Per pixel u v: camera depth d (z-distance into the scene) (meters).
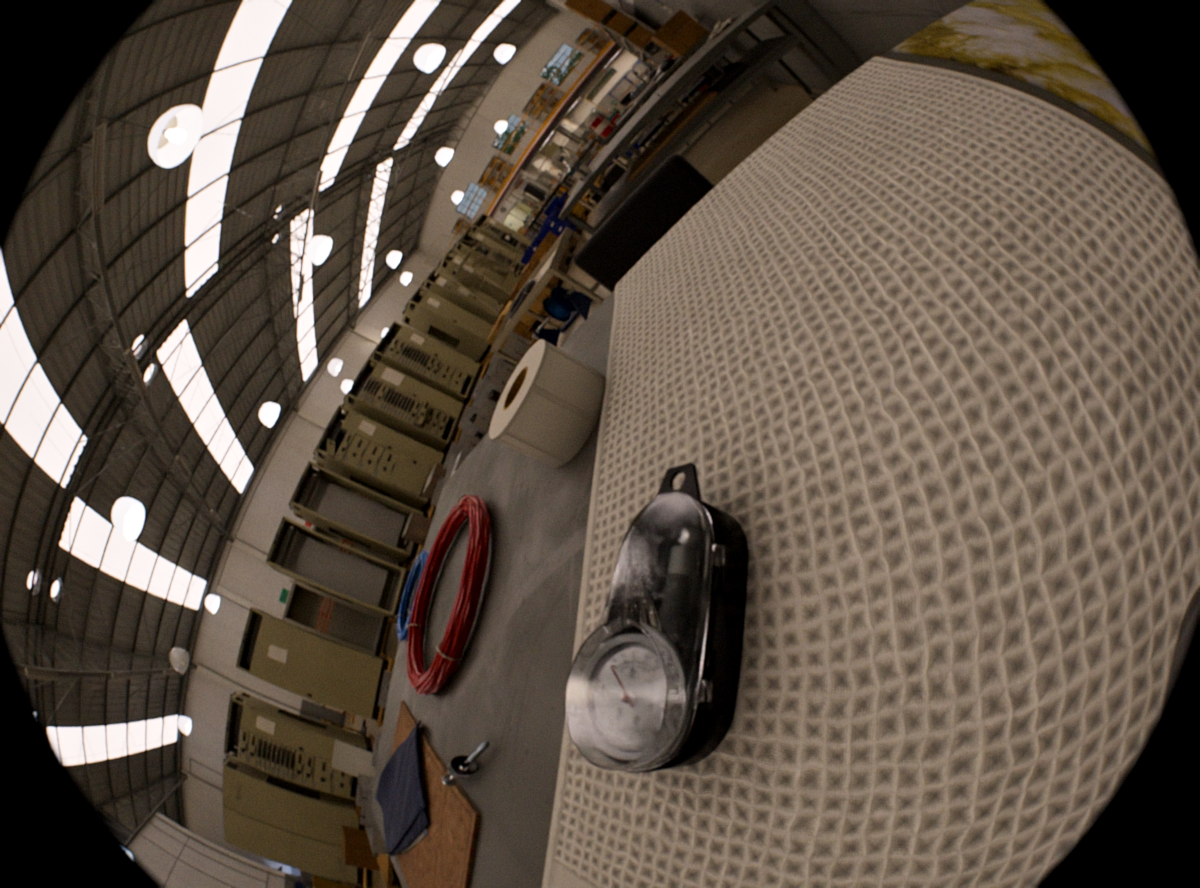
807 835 0.062
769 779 0.086
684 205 0.671
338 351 17.105
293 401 13.858
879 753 0.064
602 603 0.207
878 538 0.101
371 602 5.217
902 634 0.080
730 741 0.106
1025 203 0.065
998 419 0.075
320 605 6.045
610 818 0.120
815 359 0.154
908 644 0.077
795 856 0.059
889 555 0.095
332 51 3.866
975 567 0.069
